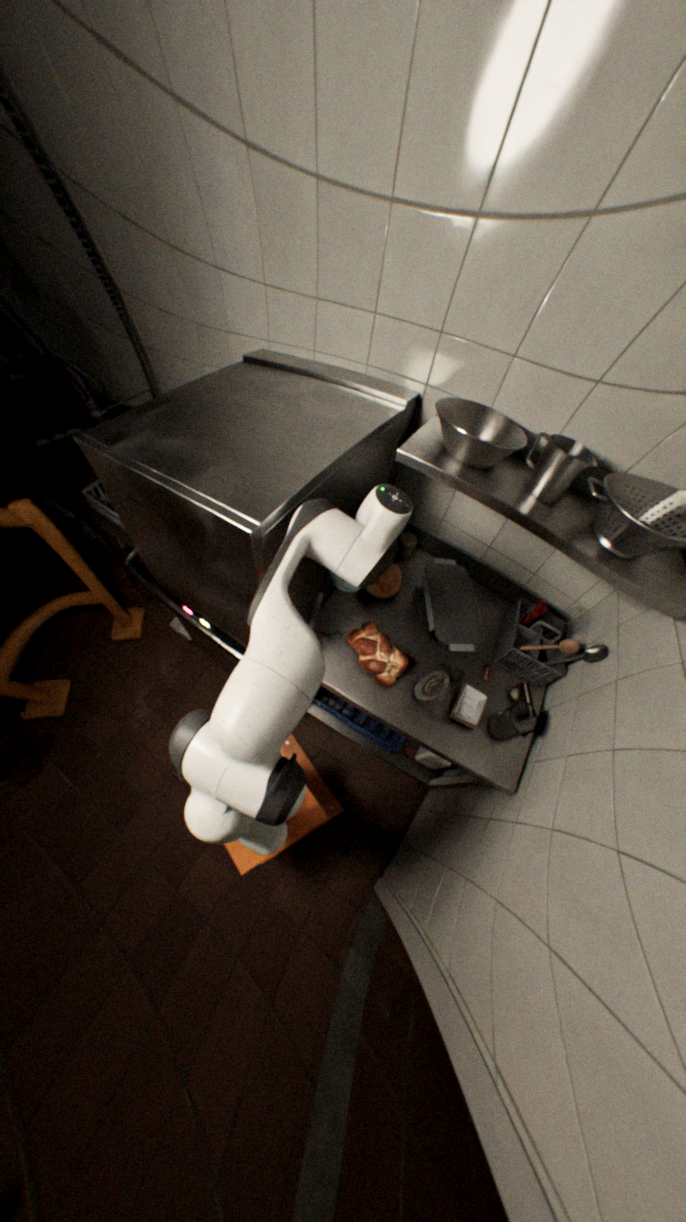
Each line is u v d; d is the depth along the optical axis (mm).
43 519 1088
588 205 500
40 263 1252
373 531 508
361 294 698
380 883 1287
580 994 495
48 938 1173
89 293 1198
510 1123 535
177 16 656
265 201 691
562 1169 492
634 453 637
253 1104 1053
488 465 702
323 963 1174
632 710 612
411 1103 1085
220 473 568
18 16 825
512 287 565
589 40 467
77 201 983
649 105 465
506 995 580
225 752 379
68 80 823
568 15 468
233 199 726
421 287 630
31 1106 1058
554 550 953
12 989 1133
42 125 920
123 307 1141
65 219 1049
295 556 483
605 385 589
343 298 724
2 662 1334
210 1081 1062
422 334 699
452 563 1180
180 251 872
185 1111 1047
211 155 712
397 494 521
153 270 962
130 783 1455
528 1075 532
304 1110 1057
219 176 721
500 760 885
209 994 1120
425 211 569
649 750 539
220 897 1247
